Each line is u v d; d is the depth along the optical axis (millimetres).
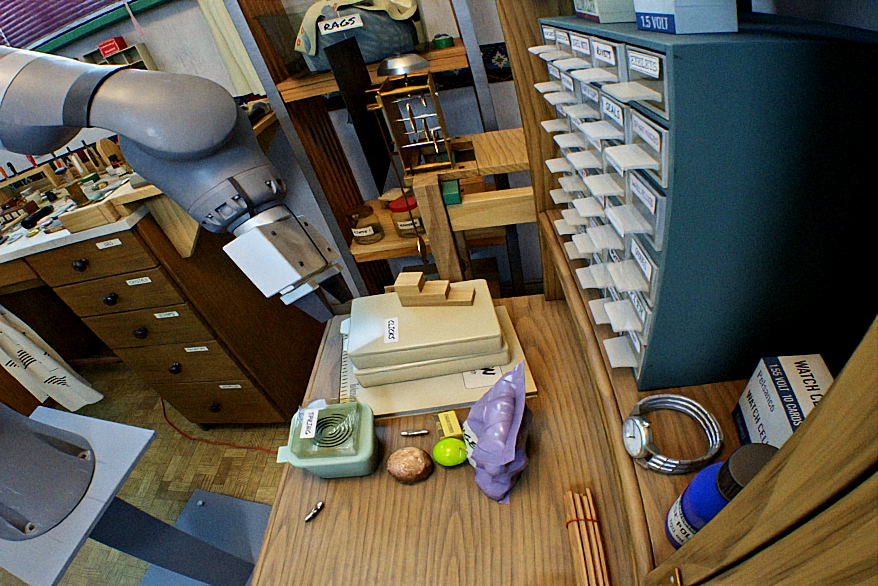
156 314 1049
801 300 239
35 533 540
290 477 544
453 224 661
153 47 1116
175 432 1550
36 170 1348
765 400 229
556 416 525
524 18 397
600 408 342
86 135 1350
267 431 1464
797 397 208
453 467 505
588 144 346
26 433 571
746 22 201
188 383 1266
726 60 148
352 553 443
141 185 815
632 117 221
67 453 636
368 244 1128
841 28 169
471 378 591
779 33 157
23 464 540
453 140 757
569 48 330
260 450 1404
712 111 167
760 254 219
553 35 331
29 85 359
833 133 159
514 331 641
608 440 317
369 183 1426
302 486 529
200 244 1077
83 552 1186
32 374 1304
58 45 1040
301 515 495
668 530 225
